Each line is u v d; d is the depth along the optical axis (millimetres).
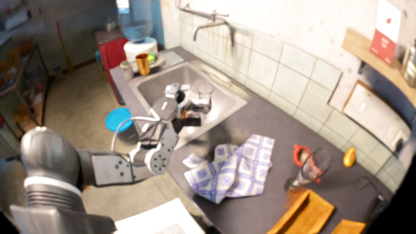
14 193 485
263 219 318
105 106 1900
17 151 944
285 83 642
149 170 292
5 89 865
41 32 1941
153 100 999
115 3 2633
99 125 1640
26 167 103
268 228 286
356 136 379
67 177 142
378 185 176
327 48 448
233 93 805
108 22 1652
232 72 902
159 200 1017
